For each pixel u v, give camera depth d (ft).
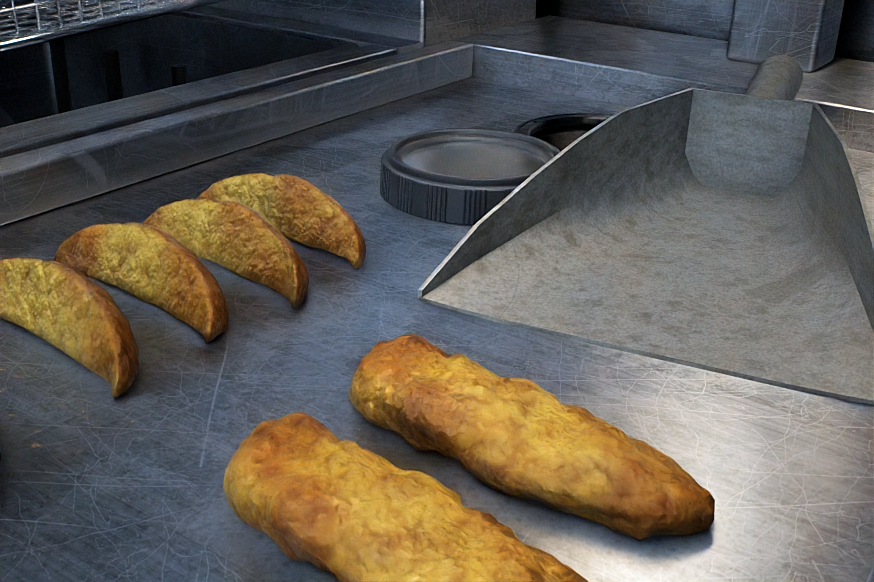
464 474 0.942
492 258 1.337
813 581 0.819
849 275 1.275
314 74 2.074
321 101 1.963
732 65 2.214
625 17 2.676
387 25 2.392
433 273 1.271
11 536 0.843
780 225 1.522
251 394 1.061
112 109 1.753
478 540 0.770
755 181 1.653
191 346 1.152
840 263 1.308
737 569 0.831
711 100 1.635
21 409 1.021
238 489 0.847
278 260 1.271
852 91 2.027
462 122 2.028
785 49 2.175
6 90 2.872
